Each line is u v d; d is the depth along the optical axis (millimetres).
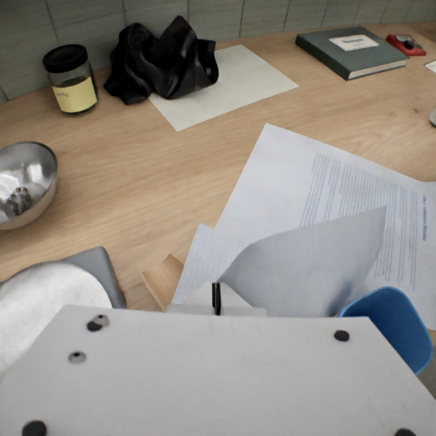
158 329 109
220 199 349
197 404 76
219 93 455
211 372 89
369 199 363
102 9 396
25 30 362
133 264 302
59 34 394
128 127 405
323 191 364
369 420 70
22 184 343
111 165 368
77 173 359
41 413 66
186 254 311
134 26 406
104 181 354
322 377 88
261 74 492
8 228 284
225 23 516
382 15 665
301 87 481
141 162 372
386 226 343
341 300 217
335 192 365
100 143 387
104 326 107
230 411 74
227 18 509
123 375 84
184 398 78
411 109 481
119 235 318
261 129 416
